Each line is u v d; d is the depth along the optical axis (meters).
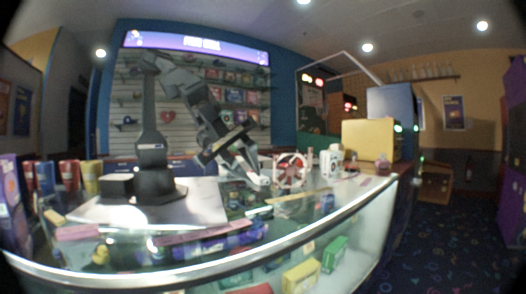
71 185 0.307
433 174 1.827
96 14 1.022
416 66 2.439
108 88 1.460
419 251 0.973
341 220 0.350
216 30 2.233
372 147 1.048
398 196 0.711
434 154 2.296
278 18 2.063
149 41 1.643
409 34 1.799
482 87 1.213
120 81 1.519
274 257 0.241
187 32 1.987
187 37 1.936
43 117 0.847
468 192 1.561
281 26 2.272
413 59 2.461
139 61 0.385
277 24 2.220
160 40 1.728
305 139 2.978
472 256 0.492
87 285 0.077
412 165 0.900
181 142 2.044
